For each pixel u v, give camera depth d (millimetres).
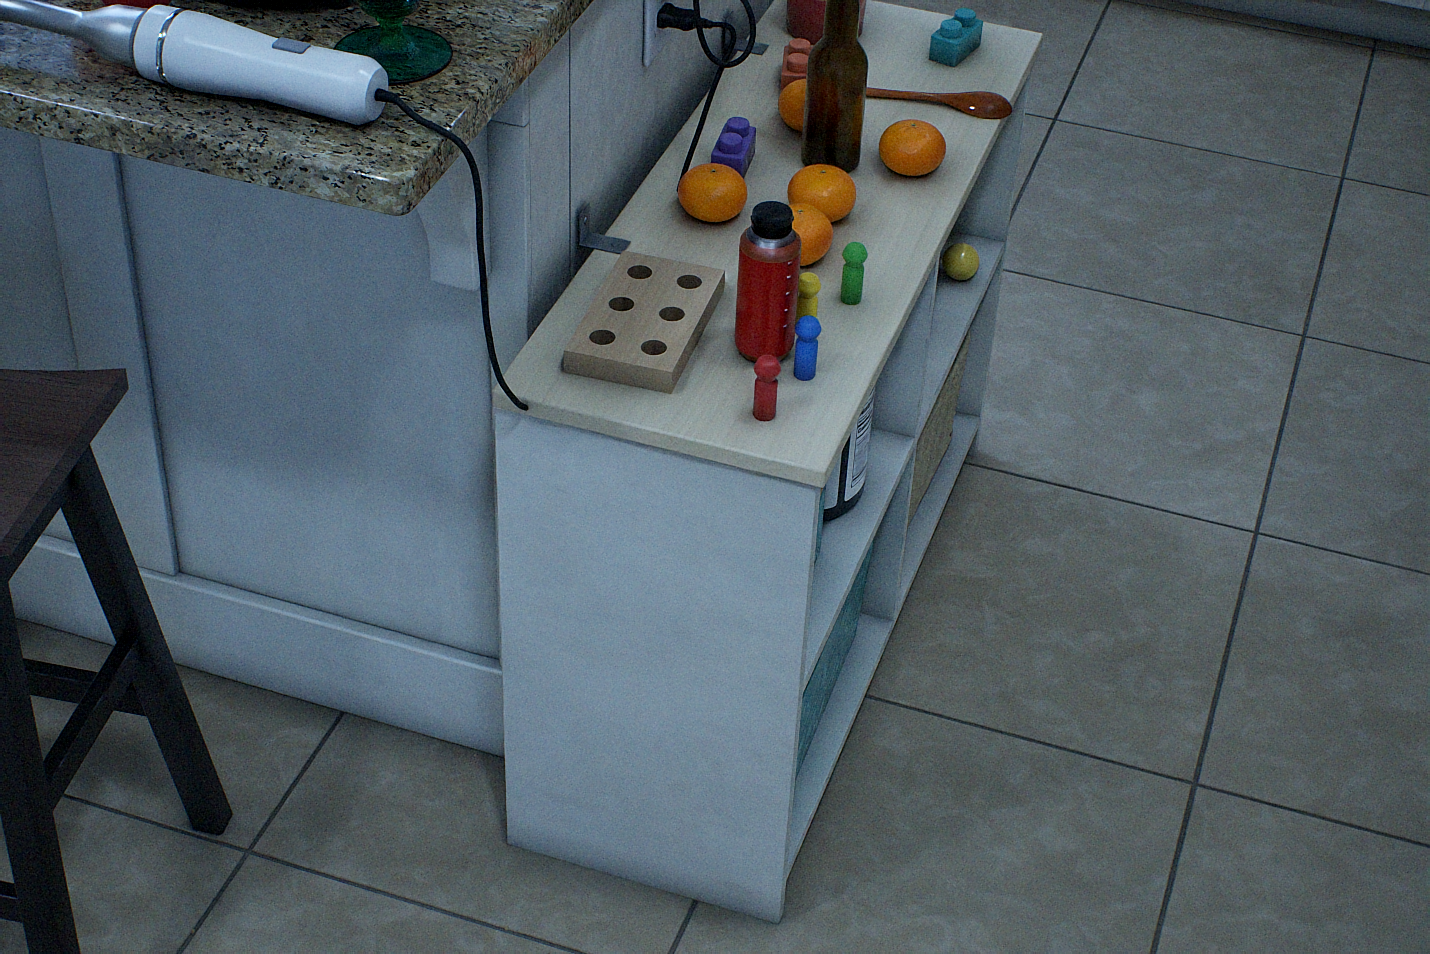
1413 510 2843
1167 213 3375
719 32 2456
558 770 2252
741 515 1967
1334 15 3844
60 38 1790
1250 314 3173
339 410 2242
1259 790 2452
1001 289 3198
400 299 2128
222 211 2137
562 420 1963
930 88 2422
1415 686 2590
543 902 2291
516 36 1821
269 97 1697
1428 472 2905
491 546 2285
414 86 1751
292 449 2298
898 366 2332
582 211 2137
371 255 2108
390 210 1659
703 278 2076
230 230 2148
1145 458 2905
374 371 2195
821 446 1925
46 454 1835
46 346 2329
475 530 2279
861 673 2477
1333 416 2992
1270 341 3123
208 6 1841
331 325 2177
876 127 2352
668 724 2158
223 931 2245
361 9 1847
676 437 1931
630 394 1972
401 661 2406
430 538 2308
